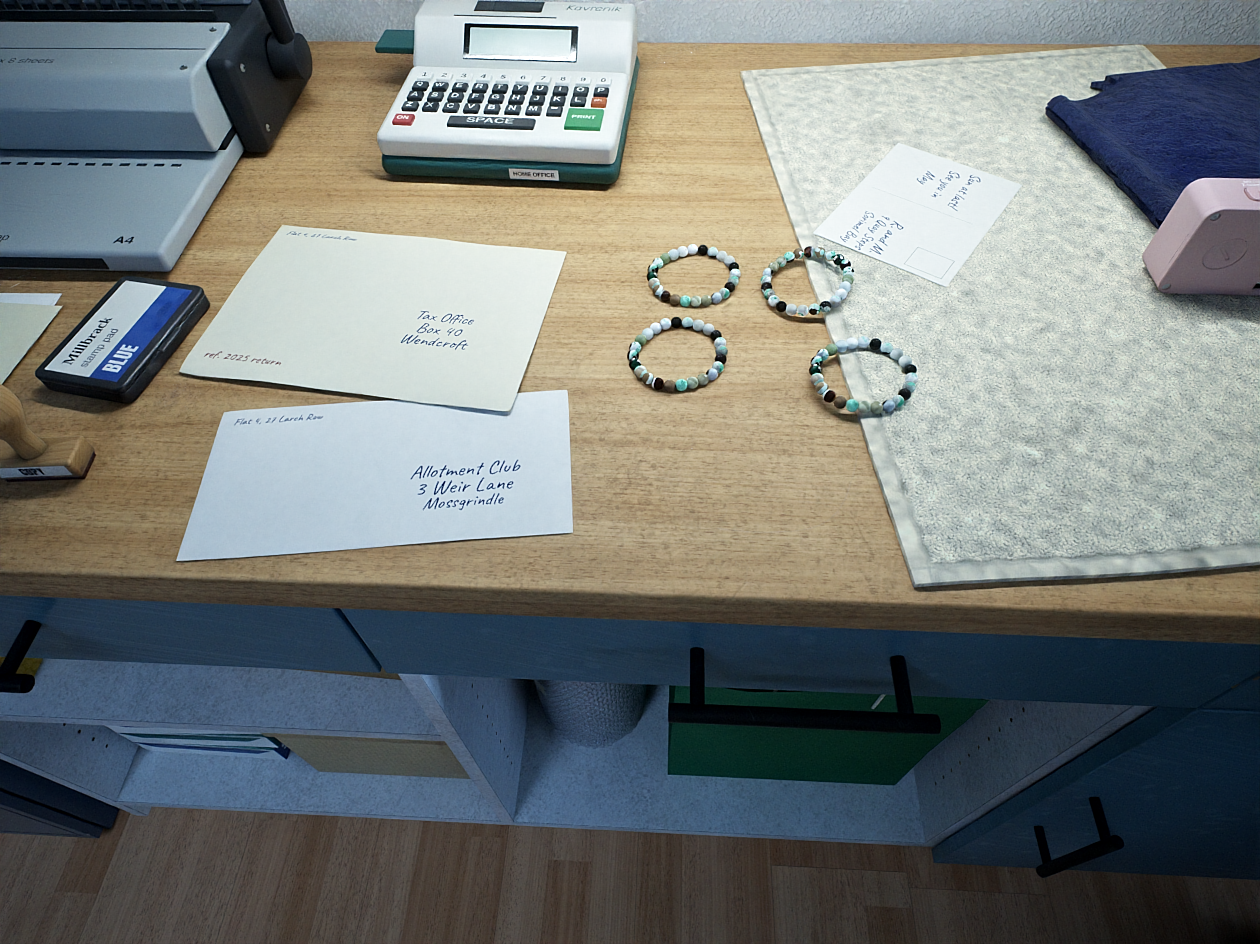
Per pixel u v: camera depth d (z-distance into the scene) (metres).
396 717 0.837
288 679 0.864
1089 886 1.080
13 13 0.655
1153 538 0.417
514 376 0.497
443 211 0.609
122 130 0.602
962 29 0.758
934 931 1.052
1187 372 0.486
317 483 0.453
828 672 0.517
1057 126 0.654
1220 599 0.399
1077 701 0.536
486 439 0.470
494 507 0.441
